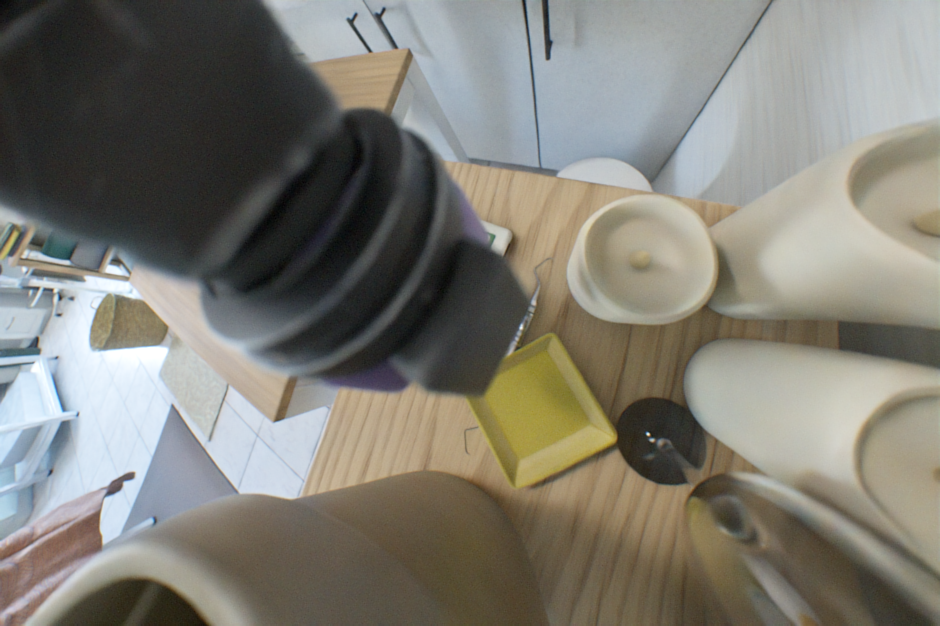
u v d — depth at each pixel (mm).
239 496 108
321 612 61
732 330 182
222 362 315
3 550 958
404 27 645
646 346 202
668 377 189
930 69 167
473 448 222
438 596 83
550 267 251
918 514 83
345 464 256
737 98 404
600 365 210
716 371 150
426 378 51
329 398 335
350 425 268
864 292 86
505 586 109
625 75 551
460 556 109
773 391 105
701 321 192
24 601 895
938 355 139
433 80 796
